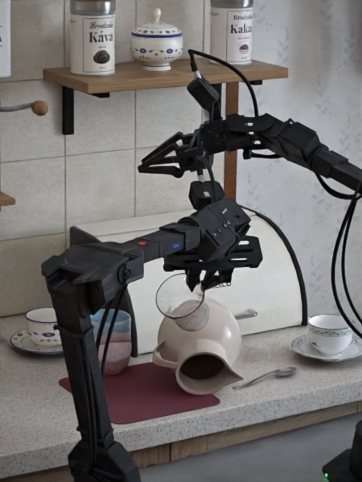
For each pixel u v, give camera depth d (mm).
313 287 3146
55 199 2758
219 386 2370
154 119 2828
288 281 2717
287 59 2967
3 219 2712
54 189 2752
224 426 2335
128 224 2735
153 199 2871
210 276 2215
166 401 2348
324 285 3160
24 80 2667
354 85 3072
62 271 1790
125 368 2494
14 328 2696
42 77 2683
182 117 2860
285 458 2294
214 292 2637
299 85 2998
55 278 1789
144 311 2561
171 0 2784
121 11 2734
